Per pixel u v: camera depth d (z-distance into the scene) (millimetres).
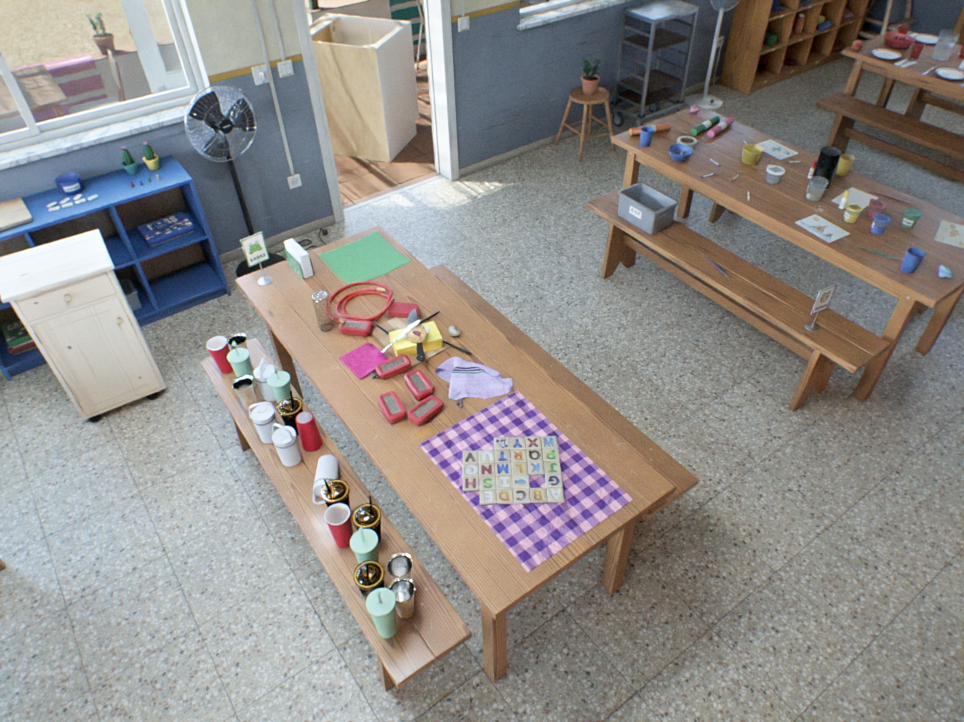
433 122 5096
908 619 2703
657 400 3576
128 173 3758
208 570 2899
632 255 4378
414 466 2356
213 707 2499
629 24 5495
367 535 2282
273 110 4160
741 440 3374
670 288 4264
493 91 5059
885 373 3698
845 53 5146
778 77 6534
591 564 2895
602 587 2819
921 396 3572
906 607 2739
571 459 2368
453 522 2191
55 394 3667
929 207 3520
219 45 3782
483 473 2318
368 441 2439
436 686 2542
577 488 2279
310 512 2569
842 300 4156
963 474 3208
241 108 3771
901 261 3183
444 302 3008
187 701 2515
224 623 2729
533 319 4065
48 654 2648
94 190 3642
